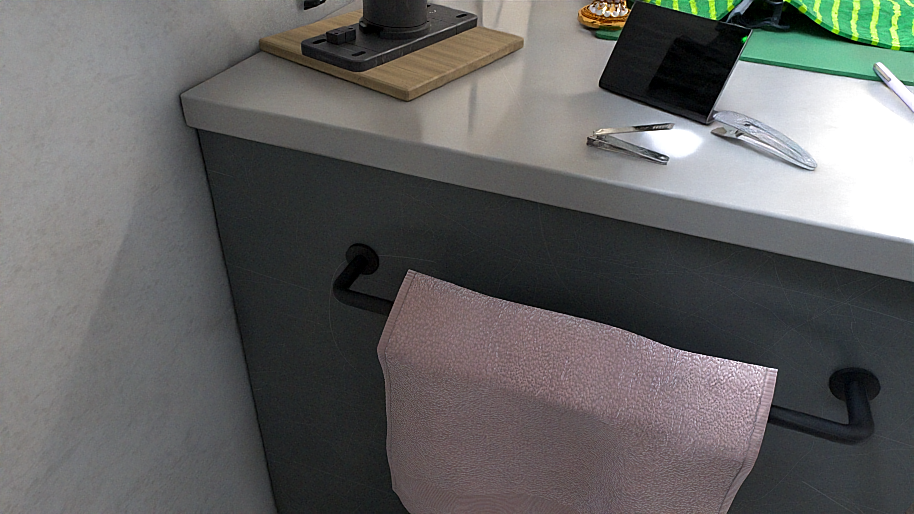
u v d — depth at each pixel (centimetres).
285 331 68.3
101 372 53.6
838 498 55.1
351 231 57.3
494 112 53.7
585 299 52.7
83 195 47.8
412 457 56.2
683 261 47.7
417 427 53.7
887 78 60.2
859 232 41.3
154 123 52.7
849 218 42.3
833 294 45.2
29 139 42.7
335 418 73.9
